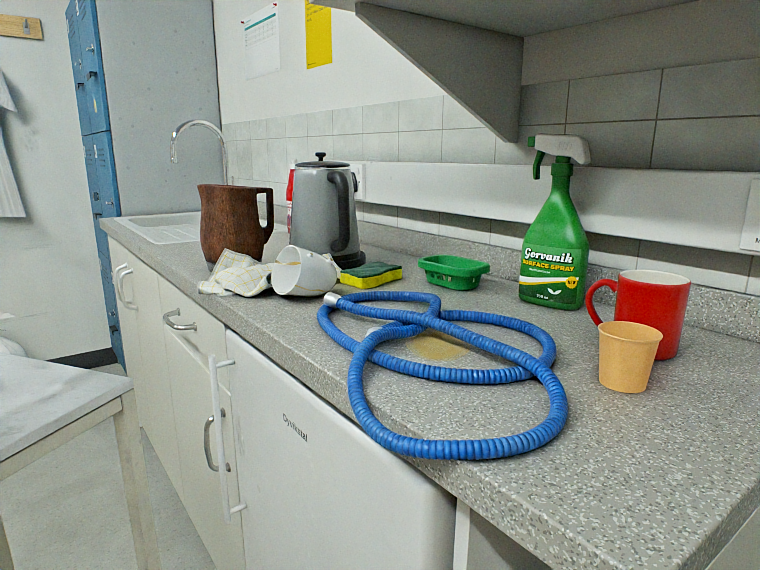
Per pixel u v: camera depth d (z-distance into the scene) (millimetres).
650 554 304
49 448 621
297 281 790
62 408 651
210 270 1026
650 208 698
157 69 1922
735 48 629
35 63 2296
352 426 573
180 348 1217
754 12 606
